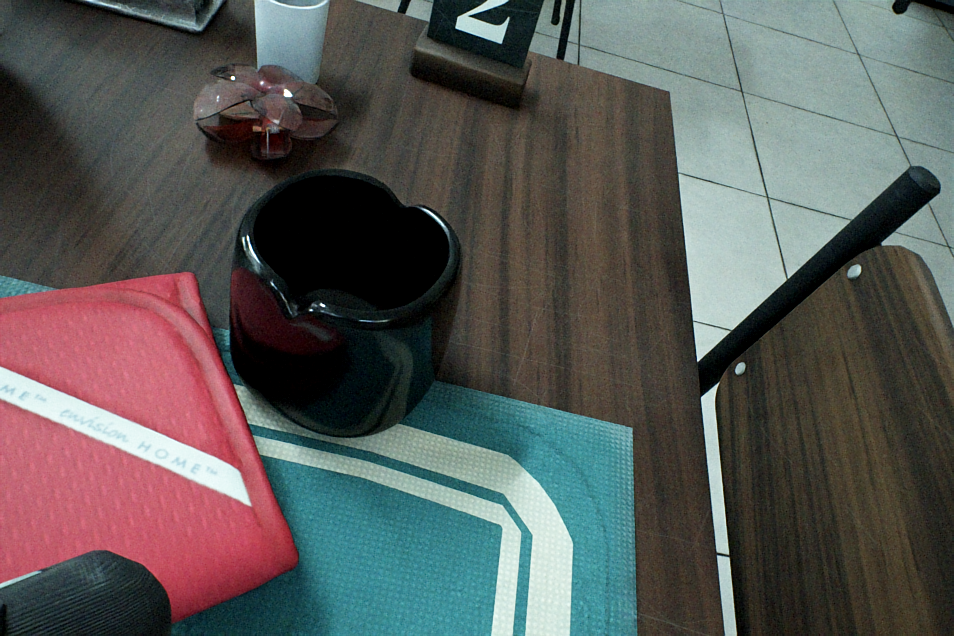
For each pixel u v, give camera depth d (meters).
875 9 3.027
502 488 0.326
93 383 0.273
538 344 0.389
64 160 0.392
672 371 0.399
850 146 2.224
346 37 0.534
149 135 0.420
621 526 0.328
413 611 0.283
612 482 0.342
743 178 1.967
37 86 0.423
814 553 0.379
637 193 0.496
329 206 0.323
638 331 0.413
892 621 0.323
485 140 0.494
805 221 1.906
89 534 0.240
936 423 0.339
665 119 0.567
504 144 0.496
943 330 0.357
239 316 0.287
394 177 0.447
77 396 0.268
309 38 0.451
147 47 0.471
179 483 0.256
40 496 0.243
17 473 0.246
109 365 0.279
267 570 0.252
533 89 0.549
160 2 0.483
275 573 0.254
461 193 0.453
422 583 0.291
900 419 0.359
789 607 0.382
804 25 2.740
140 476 0.255
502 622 0.288
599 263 0.442
